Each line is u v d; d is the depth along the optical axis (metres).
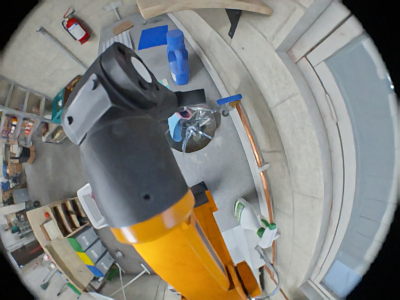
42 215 0.638
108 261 1.178
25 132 0.552
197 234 0.059
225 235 0.828
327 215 0.142
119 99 0.052
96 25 0.447
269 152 0.340
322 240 0.139
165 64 0.508
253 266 0.515
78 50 0.574
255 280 0.066
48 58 0.348
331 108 0.111
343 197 0.104
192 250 0.053
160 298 0.795
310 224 0.180
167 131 0.452
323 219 0.142
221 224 0.487
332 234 0.113
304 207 0.210
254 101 0.318
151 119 0.061
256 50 0.197
